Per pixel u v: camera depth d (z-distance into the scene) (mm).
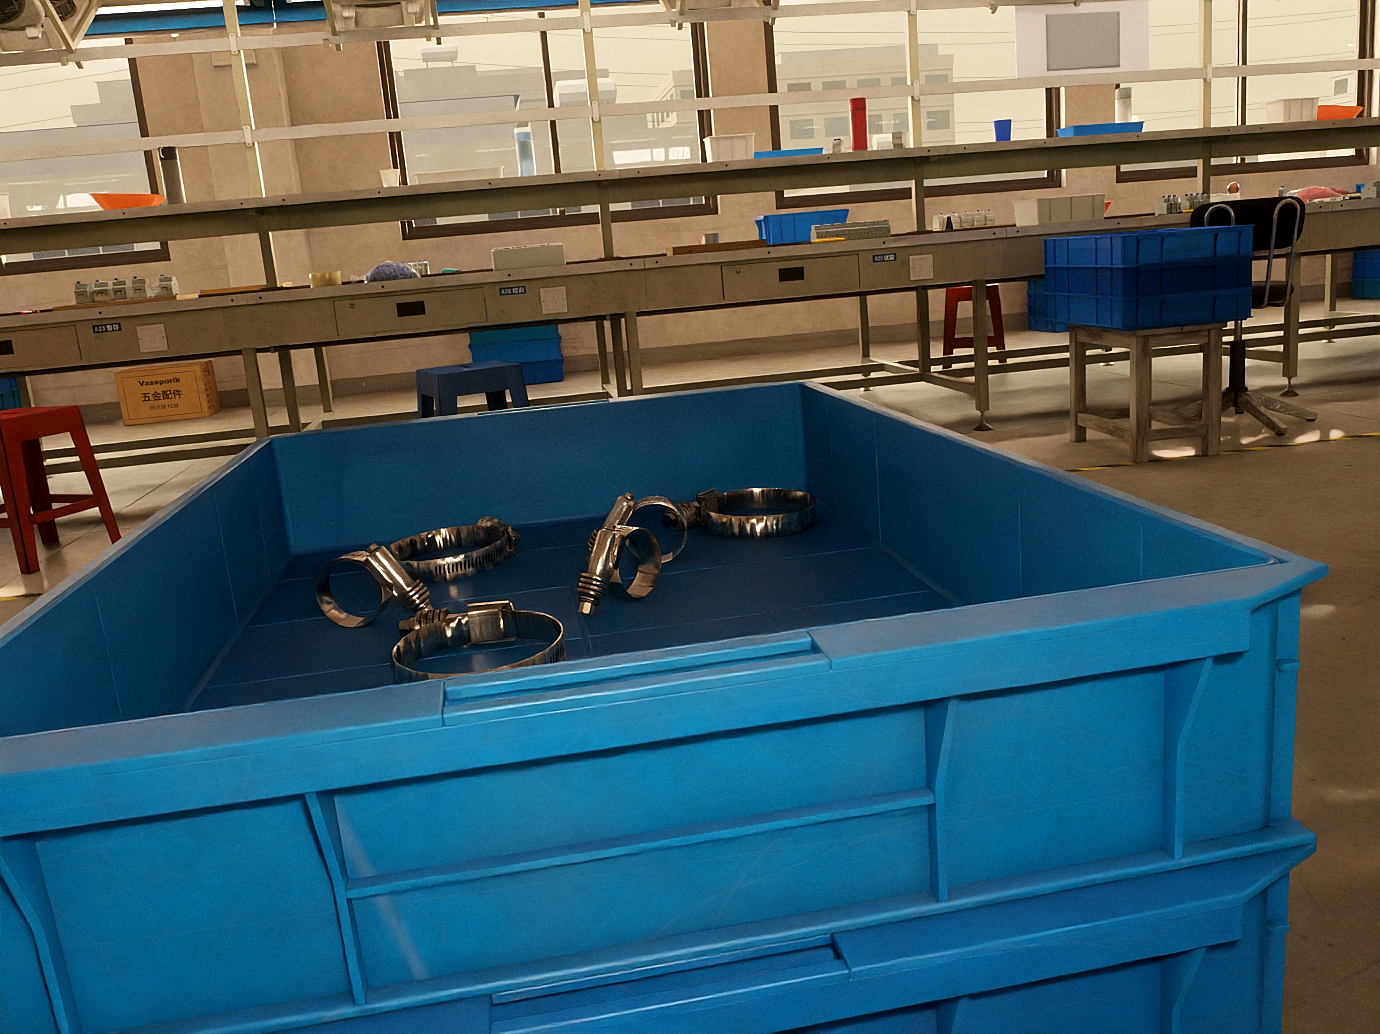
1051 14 4619
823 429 826
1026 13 4602
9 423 3284
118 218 4043
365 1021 308
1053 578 489
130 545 502
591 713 285
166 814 296
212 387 7335
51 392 7423
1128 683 337
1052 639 303
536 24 4302
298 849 304
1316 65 4848
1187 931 330
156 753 269
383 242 7570
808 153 4642
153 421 7094
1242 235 3347
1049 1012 357
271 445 815
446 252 7650
